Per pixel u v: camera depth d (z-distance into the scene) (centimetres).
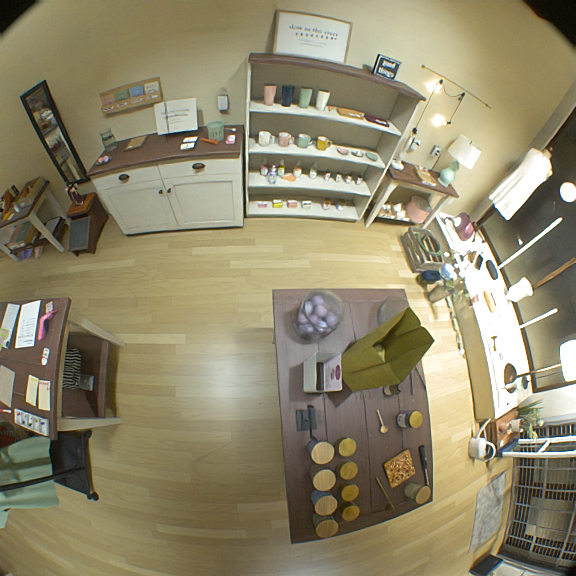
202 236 207.2
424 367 180.6
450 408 167.0
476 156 129.0
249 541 111.9
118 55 66.2
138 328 166.6
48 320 81.9
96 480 110.8
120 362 153.8
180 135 136.4
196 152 126.9
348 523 69.2
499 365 157.0
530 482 109.8
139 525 102.7
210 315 178.5
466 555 95.1
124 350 158.0
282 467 140.1
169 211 174.9
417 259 208.8
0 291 151.0
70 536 75.0
